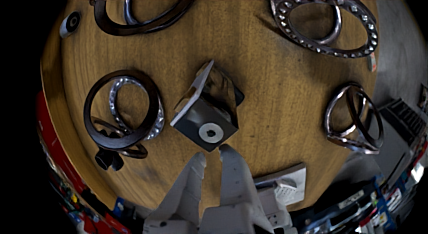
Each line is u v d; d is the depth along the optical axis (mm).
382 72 1059
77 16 81
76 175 741
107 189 289
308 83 186
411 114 725
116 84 160
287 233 137
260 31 155
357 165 1801
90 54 137
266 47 164
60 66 115
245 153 233
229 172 79
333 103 197
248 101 194
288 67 176
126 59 155
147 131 129
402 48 852
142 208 2117
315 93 193
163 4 130
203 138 90
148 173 254
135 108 188
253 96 191
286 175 246
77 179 733
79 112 180
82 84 156
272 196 199
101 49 139
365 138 126
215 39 157
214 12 143
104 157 155
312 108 204
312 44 145
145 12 130
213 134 92
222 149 101
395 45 862
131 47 149
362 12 54
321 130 224
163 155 230
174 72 171
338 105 205
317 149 244
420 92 1277
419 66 920
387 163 808
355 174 1956
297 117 209
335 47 163
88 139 214
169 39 152
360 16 59
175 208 64
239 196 62
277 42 162
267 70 177
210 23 148
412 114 711
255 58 170
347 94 161
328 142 239
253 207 52
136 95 179
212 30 152
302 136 226
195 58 166
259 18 148
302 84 187
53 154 383
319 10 140
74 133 190
